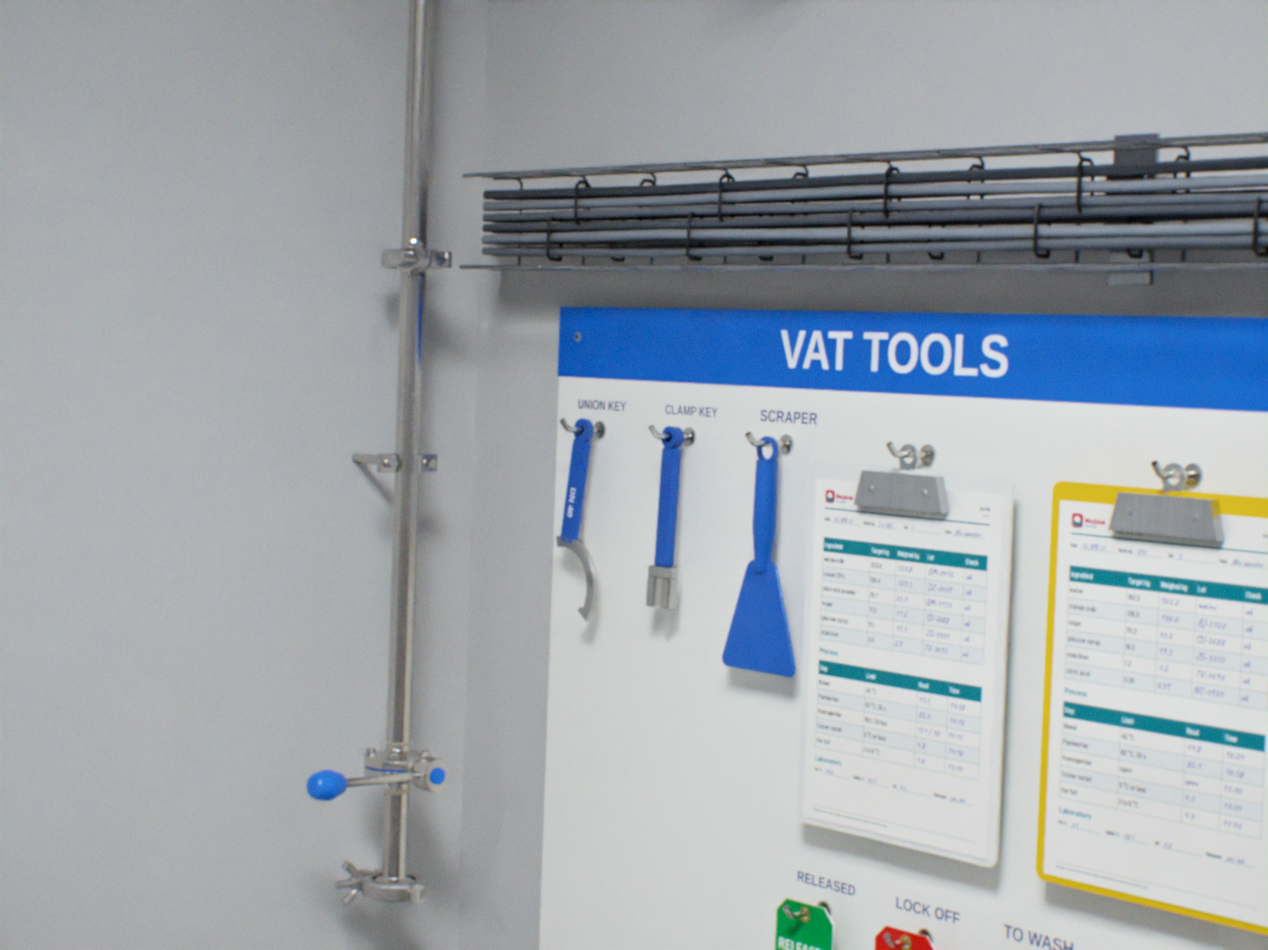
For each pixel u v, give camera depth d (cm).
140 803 231.8
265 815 241.1
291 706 242.3
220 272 233.8
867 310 212.3
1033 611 197.0
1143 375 188.6
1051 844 192.3
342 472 244.6
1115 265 179.5
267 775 241.0
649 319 232.2
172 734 233.6
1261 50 181.8
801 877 217.2
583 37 241.3
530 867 248.5
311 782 227.0
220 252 233.7
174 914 235.0
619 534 235.8
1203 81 185.7
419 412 237.8
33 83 219.9
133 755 231.0
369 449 246.5
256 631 239.1
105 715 228.7
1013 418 198.4
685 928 229.0
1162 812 184.2
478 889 255.2
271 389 238.4
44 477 223.0
